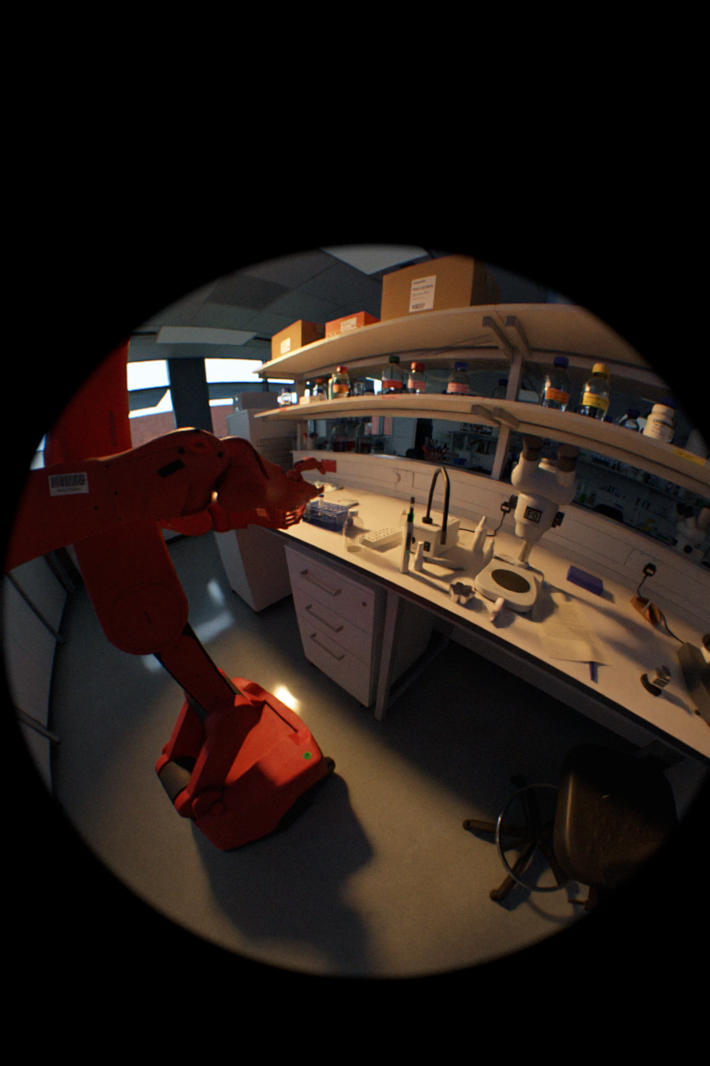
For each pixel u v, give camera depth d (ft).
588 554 2.769
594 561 2.750
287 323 5.725
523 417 2.219
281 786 2.223
